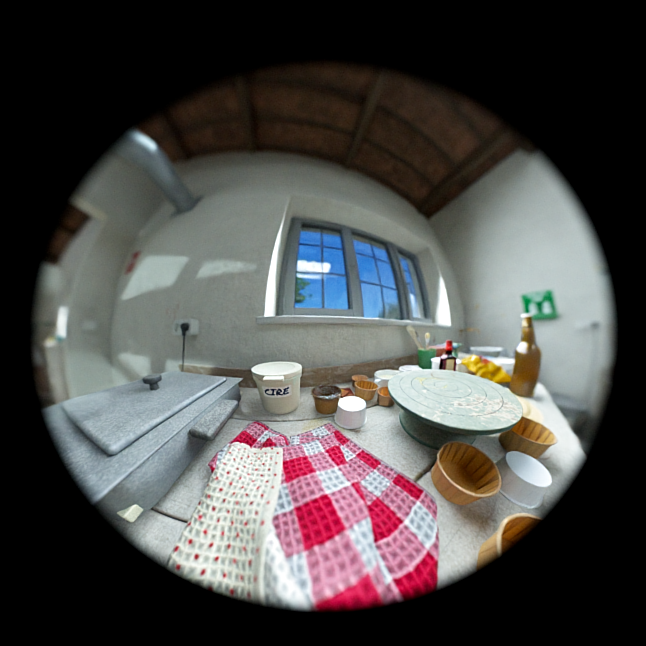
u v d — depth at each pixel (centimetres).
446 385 12.9
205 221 26.9
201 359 30.8
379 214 57.2
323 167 48.0
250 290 36.7
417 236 69.9
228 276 34.1
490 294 51.8
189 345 29.2
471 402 6.5
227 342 34.4
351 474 6.5
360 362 44.4
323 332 43.0
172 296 25.7
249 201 33.2
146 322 19.8
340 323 42.3
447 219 65.2
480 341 70.5
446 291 75.4
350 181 54.9
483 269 51.7
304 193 42.0
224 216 30.2
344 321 42.4
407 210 76.3
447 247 89.0
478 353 34.1
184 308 28.4
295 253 61.1
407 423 14.0
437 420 6.8
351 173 58.5
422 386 15.4
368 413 21.2
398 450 9.5
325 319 40.7
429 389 13.7
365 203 54.8
